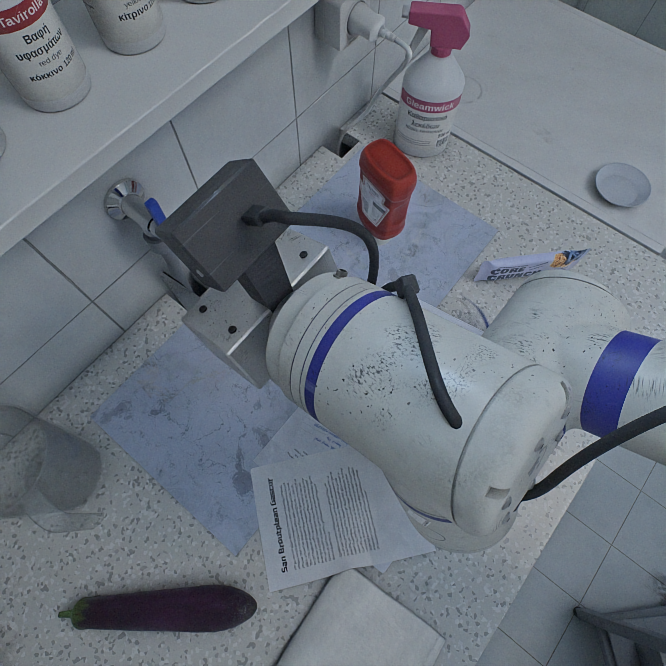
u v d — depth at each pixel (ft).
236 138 2.076
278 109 2.190
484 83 2.891
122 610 1.722
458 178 2.621
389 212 2.108
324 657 1.719
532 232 2.490
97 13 1.033
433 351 0.794
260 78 1.967
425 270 2.395
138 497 1.994
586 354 1.147
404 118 2.483
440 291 2.351
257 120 2.117
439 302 2.328
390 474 0.881
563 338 1.200
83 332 2.042
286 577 1.879
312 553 1.913
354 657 1.759
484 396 0.747
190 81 1.102
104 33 1.080
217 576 1.883
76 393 2.161
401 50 2.788
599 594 4.468
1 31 0.877
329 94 2.457
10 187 0.980
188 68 1.109
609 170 2.599
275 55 1.956
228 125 1.984
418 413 0.782
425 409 0.777
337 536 1.935
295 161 2.589
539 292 1.303
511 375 0.768
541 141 2.721
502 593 1.863
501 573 1.889
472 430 0.735
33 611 1.837
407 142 2.601
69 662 1.775
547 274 1.339
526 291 1.344
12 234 0.974
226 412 2.122
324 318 0.929
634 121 2.779
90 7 1.028
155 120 1.089
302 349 0.933
